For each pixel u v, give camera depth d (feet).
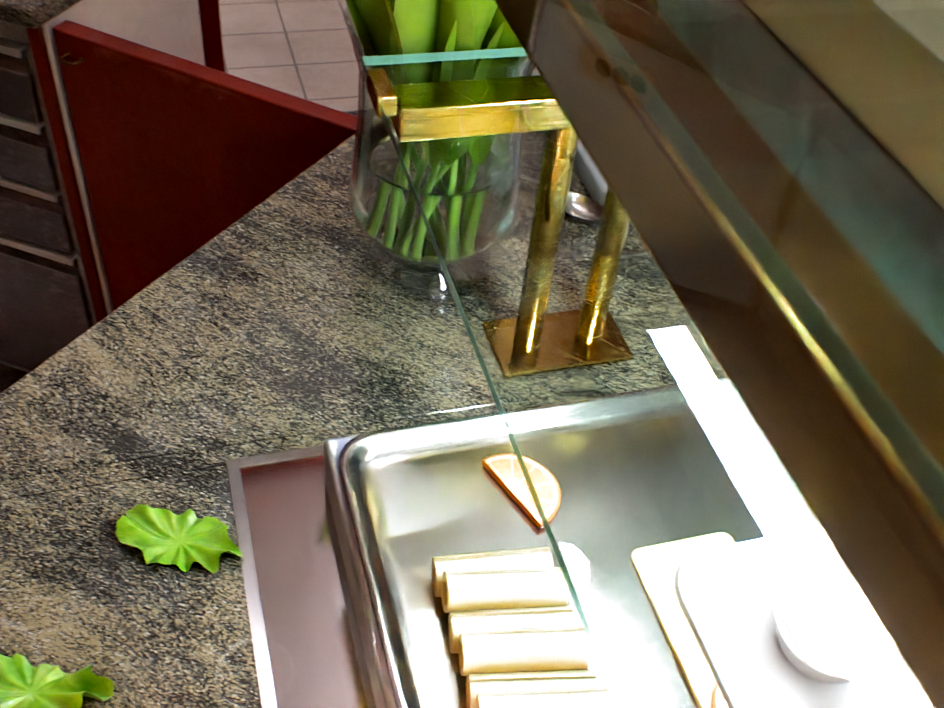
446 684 2.153
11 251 5.687
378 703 2.225
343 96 9.575
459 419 2.636
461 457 2.594
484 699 1.999
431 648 2.209
